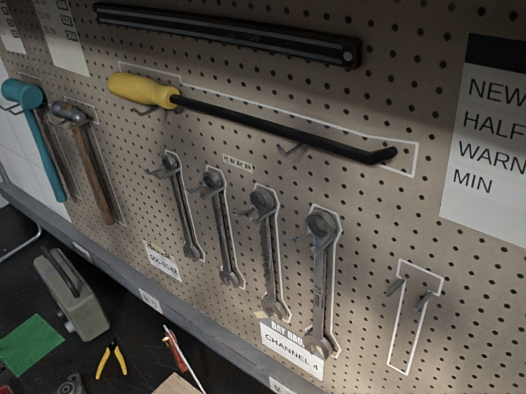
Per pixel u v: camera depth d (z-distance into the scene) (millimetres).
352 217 598
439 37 387
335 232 637
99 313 1229
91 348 1257
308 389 970
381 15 410
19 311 1382
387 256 597
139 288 1237
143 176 912
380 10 407
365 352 762
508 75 367
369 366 779
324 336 818
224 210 791
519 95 371
